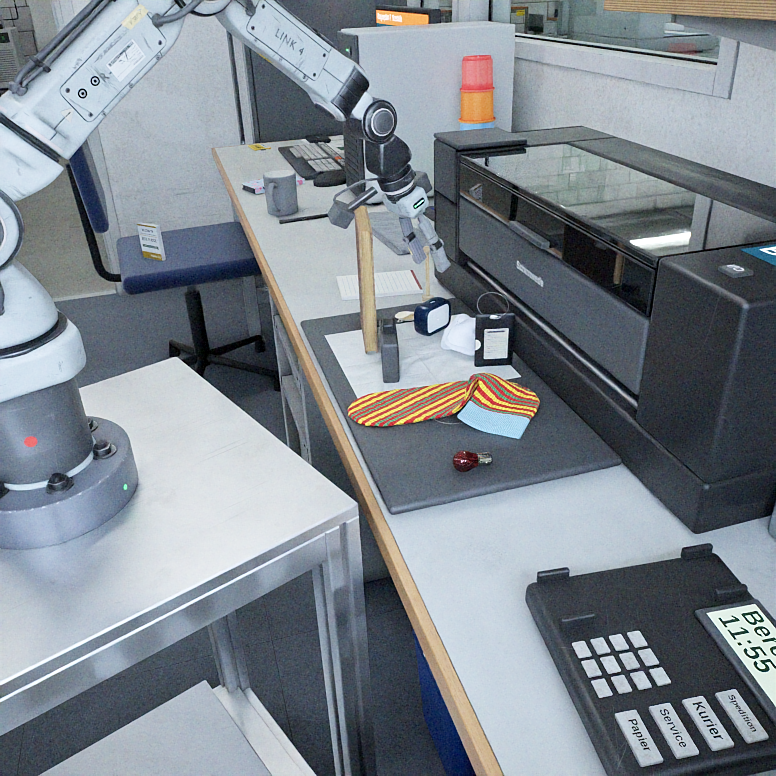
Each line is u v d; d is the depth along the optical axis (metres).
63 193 5.160
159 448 0.829
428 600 0.684
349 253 1.547
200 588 0.643
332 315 1.267
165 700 1.466
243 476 0.776
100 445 0.733
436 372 1.034
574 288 0.884
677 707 0.540
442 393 0.972
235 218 2.654
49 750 1.375
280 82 2.589
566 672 0.578
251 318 2.850
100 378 2.688
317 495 0.743
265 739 1.217
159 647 0.641
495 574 0.710
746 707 0.534
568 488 0.823
